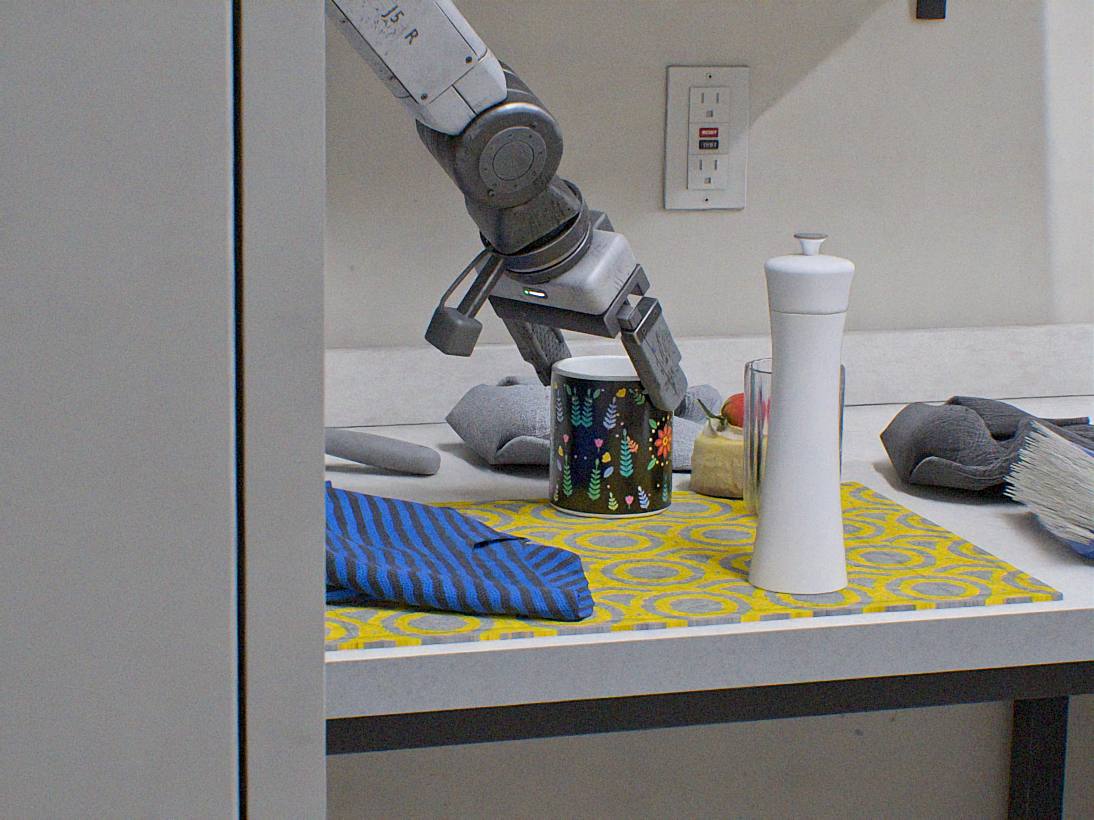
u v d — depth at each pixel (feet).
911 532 5.308
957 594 4.823
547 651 4.479
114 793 1.809
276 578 1.820
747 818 6.965
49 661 1.776
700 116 6.506
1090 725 7.229
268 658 1.830
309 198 1.773
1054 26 6.773
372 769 6.615
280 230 1.771
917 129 6.715
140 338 1.751
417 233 6.371
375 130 6.289
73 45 1.699
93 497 1.763
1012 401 6.848
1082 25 6.796
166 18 1.714
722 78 6.511
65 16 1.694
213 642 1.808
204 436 1.777
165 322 1.754
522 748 6.728
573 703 4.656
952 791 7.138
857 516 5.442
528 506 5.484
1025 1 6.734
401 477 5.801
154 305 1.749
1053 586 4.940
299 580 1.825
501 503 5.508
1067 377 6.915
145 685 1.800
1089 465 5.088
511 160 4.865
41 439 1.744
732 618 4.639
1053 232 6.891
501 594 4.592
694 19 6.475
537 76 6.383
